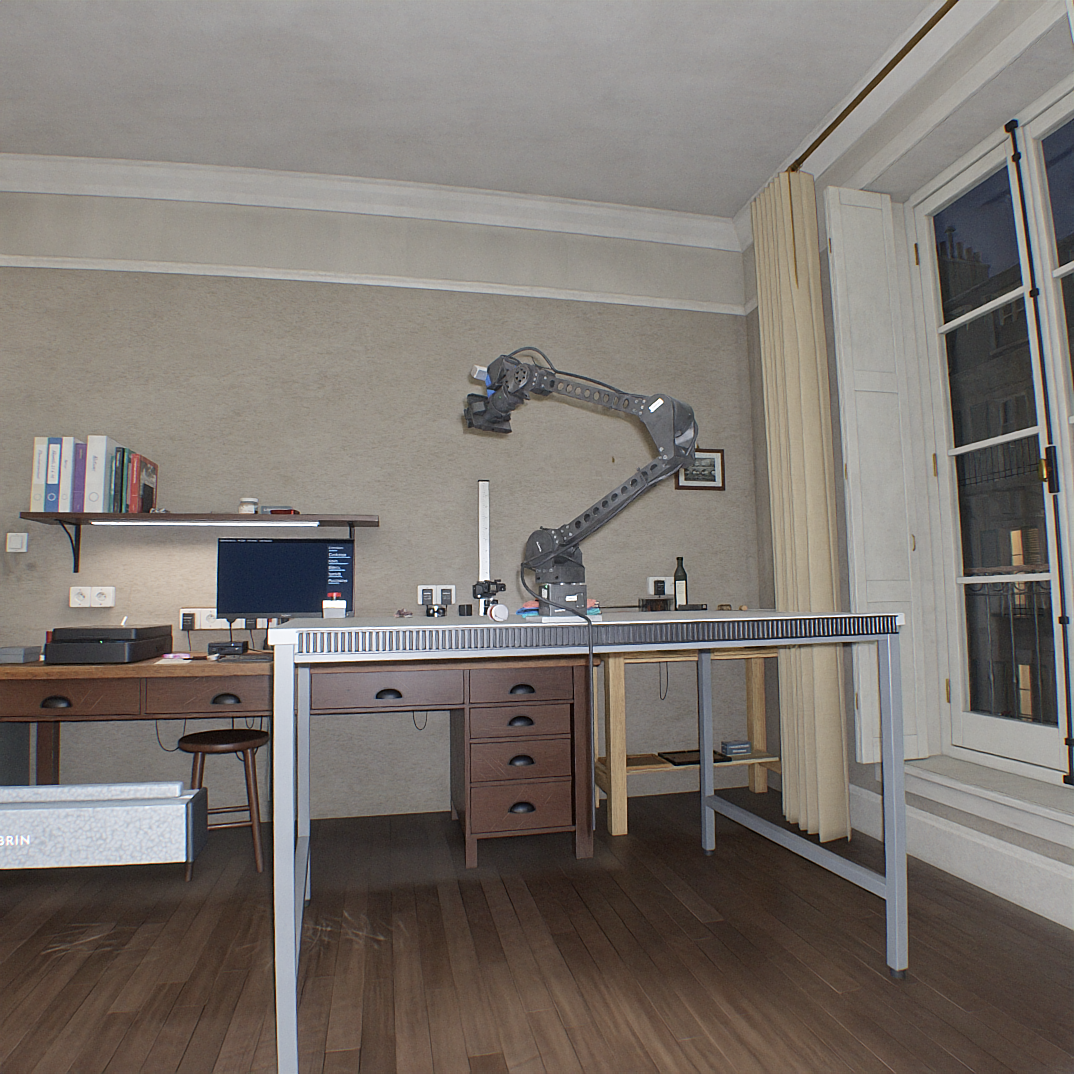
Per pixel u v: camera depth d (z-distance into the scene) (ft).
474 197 10.910
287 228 10.509
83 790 2.363
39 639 9.261
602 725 10.857
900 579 8.484
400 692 8.003
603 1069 4.383
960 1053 4.342
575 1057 4.516
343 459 10.382
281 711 4.227
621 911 6.780
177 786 2.433
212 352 10.109
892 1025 4.713
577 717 8.404
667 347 11.690
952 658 8.426
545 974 5.610
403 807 10.106
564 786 8.316
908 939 5.959
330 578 9.364
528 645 4.573
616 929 6.394
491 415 5.595
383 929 6.431
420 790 10.181
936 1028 4.639
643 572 11.231
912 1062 4.291
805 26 7.595
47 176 9.647
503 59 8.132
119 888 7.245
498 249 11.208
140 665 7.319
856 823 8.971
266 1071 4.341
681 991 5.303
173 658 8.206
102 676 7.221
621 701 9.250
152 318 9.965
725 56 8.089
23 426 9.455
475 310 11.031
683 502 11.492
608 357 11.443
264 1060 4.455
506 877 7.692
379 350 10.645
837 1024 4.771
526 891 7.303
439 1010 5.092
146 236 10.045
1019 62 6.559
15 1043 4.473
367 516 9.558
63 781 9.161
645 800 10.626
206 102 8.661
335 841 8.890
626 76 8.438
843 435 8.597
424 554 10.512
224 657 7.943
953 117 7.446
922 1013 4.832
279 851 4.146
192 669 7.425
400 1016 5.010
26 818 2.246
